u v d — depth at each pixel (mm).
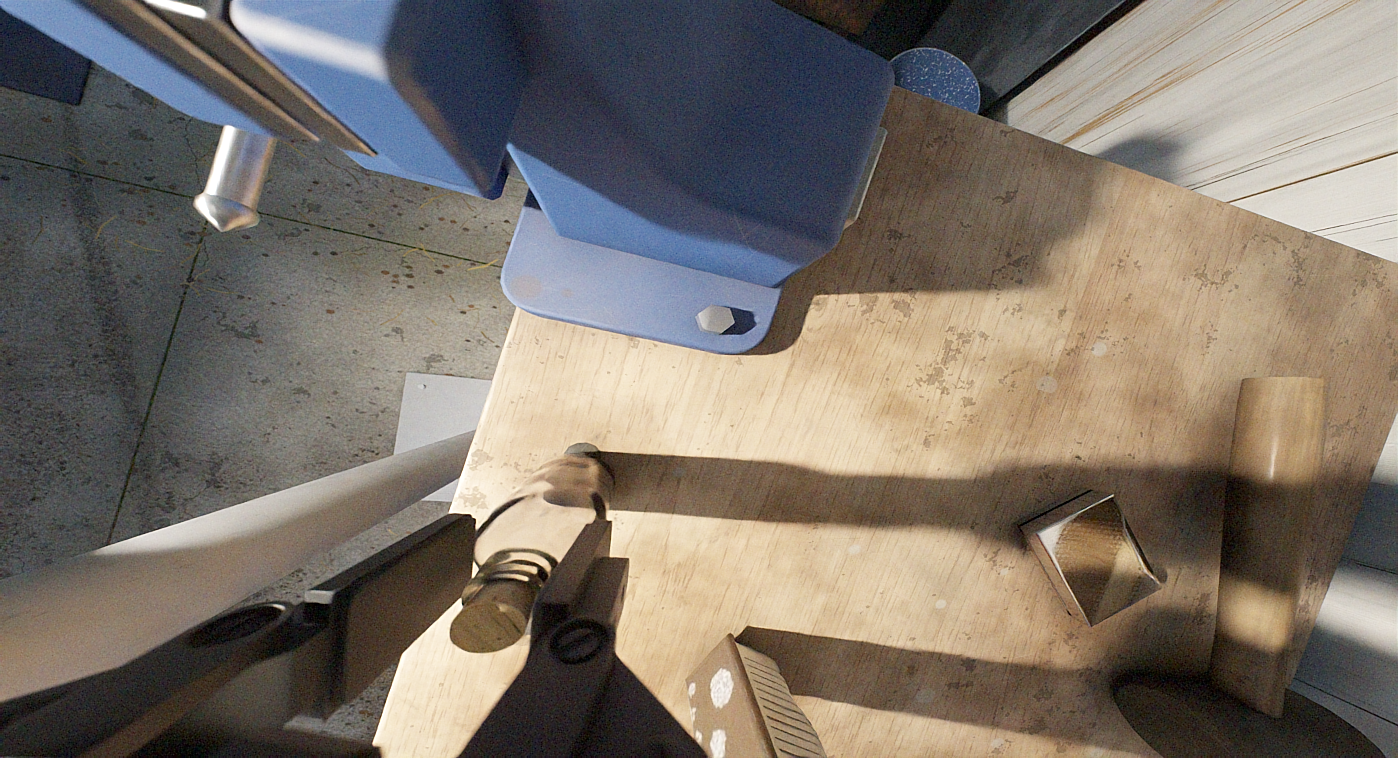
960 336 191
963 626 204
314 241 903
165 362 877
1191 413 216
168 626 273
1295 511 192
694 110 86
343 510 437
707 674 164
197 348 884
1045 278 195
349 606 60
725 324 150
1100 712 223
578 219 122
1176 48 446
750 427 178
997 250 190
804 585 188
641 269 151
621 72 66
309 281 907
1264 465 201
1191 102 414
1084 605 198
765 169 96
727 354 166
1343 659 238
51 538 871
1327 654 243
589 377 165
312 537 391
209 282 878
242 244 881
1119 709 217
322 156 892
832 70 98
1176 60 442
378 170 117
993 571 204
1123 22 522
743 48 91
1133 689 211
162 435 887
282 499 402
